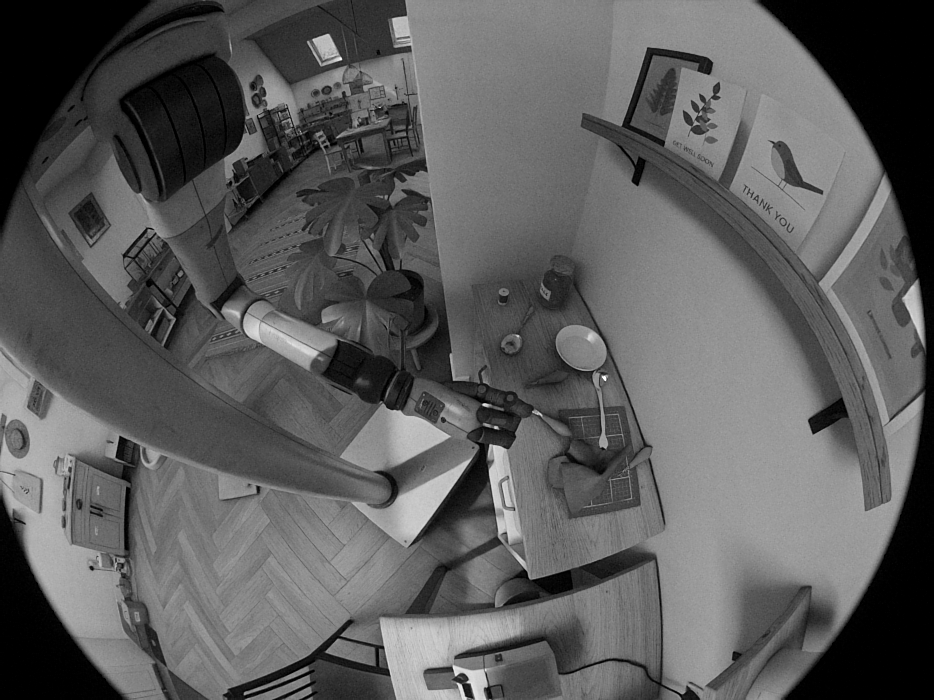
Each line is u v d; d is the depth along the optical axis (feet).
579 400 1.884
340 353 1.221
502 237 2.320
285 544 3.441
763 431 0.650
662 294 1.362
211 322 6.693
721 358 0.944
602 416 1.761
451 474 3.191
